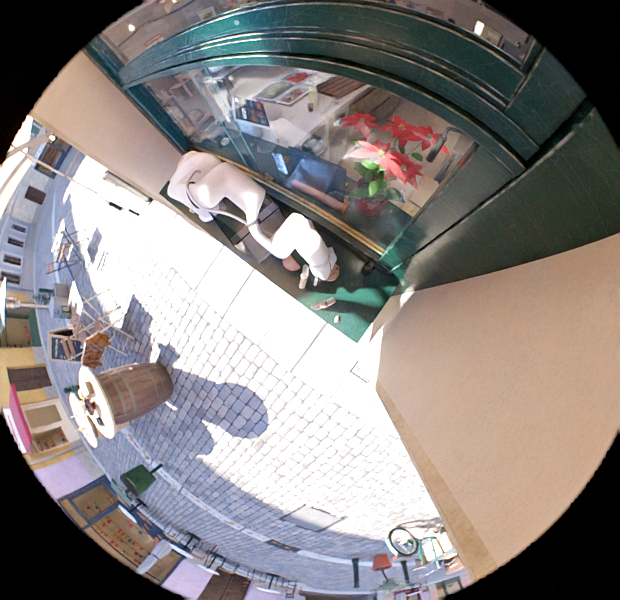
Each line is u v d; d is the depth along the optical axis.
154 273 2.108
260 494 1.708
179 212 1.363
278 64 0.179
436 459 0.172
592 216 0.057
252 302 1.945
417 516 1.445
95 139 0.413
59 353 1.417
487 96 0.089
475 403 0.186
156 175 0.964
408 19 0.051
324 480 1.683
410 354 0.469
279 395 1.841
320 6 0.064
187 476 1.803
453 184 0.235
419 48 0.085
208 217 0.934
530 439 0.077
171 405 1.918
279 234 0.551
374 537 1.440
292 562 1.398
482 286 0.332
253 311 1.936
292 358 1.860
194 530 1.620
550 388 0.090
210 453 1.821
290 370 1.858
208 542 1.552
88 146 0.399
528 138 0.088
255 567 1.358
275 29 0.117
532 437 0.076
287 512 1.641
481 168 0.174
